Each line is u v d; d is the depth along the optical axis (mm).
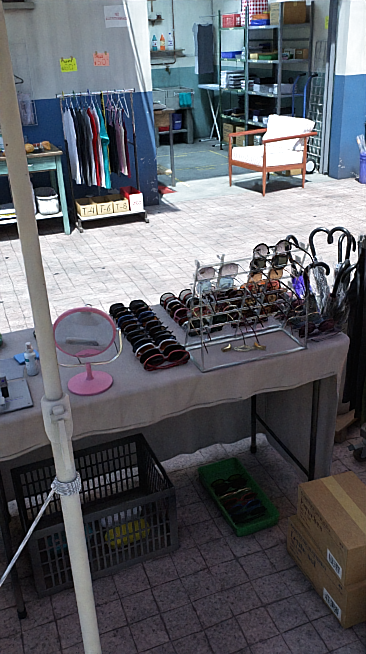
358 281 2272
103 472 2352
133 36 5873
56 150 5491
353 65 6804
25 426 1643
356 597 1826
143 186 6483
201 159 8871
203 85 9875
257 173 7838
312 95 7690
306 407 2276
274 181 7384
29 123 5843
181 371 1803
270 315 2010
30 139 5902
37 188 5937
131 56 5936
